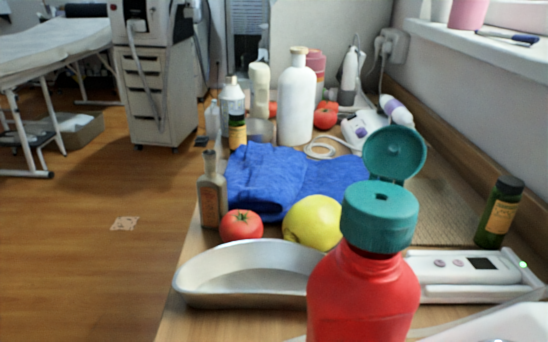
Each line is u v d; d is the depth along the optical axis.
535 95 0.514
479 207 0.581
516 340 0.226
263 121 0.794
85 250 1.737
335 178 0.607
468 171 0.646
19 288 1.520
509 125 0.568
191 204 2.097
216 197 0.482
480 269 0.411
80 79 3.477
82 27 3.006
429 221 0.537
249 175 0.579
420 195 0.601
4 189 2.204
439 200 0.588
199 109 3.589
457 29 0.721
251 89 0.813
